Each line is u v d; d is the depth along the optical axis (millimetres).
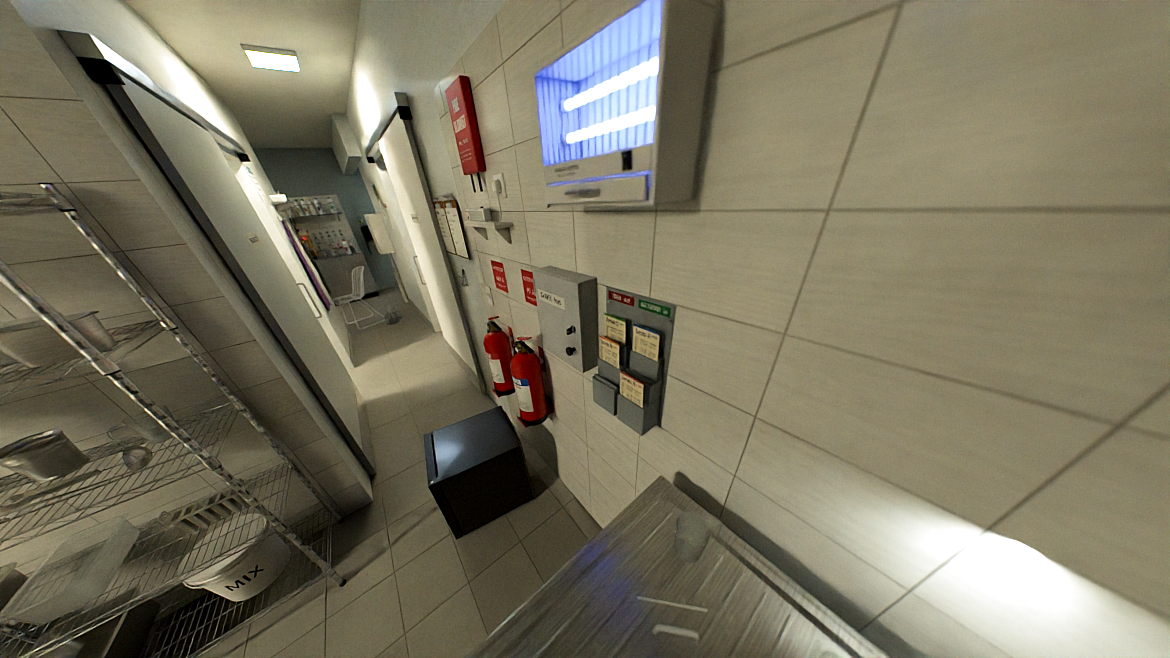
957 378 361
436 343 3790
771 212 453
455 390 2817
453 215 1613
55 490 879
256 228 1763
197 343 1125
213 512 1171
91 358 736
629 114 519
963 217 316
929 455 408
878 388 426
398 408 2642
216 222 1221
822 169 390
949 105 299
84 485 1080
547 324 1048
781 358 519
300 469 1508
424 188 1822
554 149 665
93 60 895
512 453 1481
